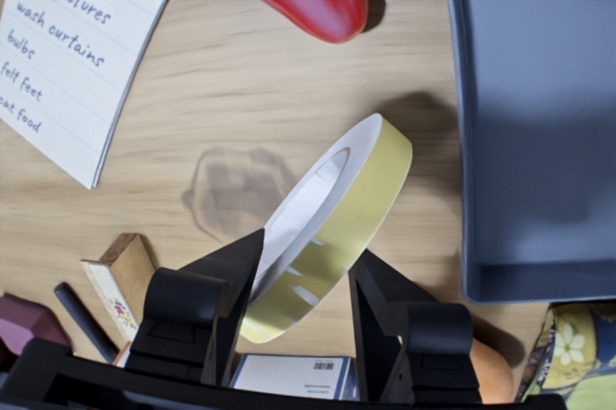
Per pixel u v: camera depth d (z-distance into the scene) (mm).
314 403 97
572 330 251
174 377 96
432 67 217
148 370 96
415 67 219
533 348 307
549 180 229
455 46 176
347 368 347
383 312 136
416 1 200
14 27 251
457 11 183
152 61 252
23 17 245
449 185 252
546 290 241
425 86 224
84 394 92
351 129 236
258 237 172
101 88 264
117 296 316
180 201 308
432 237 274
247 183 285
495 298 248
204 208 306
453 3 166
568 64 191
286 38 227
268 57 235
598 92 193
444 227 268
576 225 238
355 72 229
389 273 155
